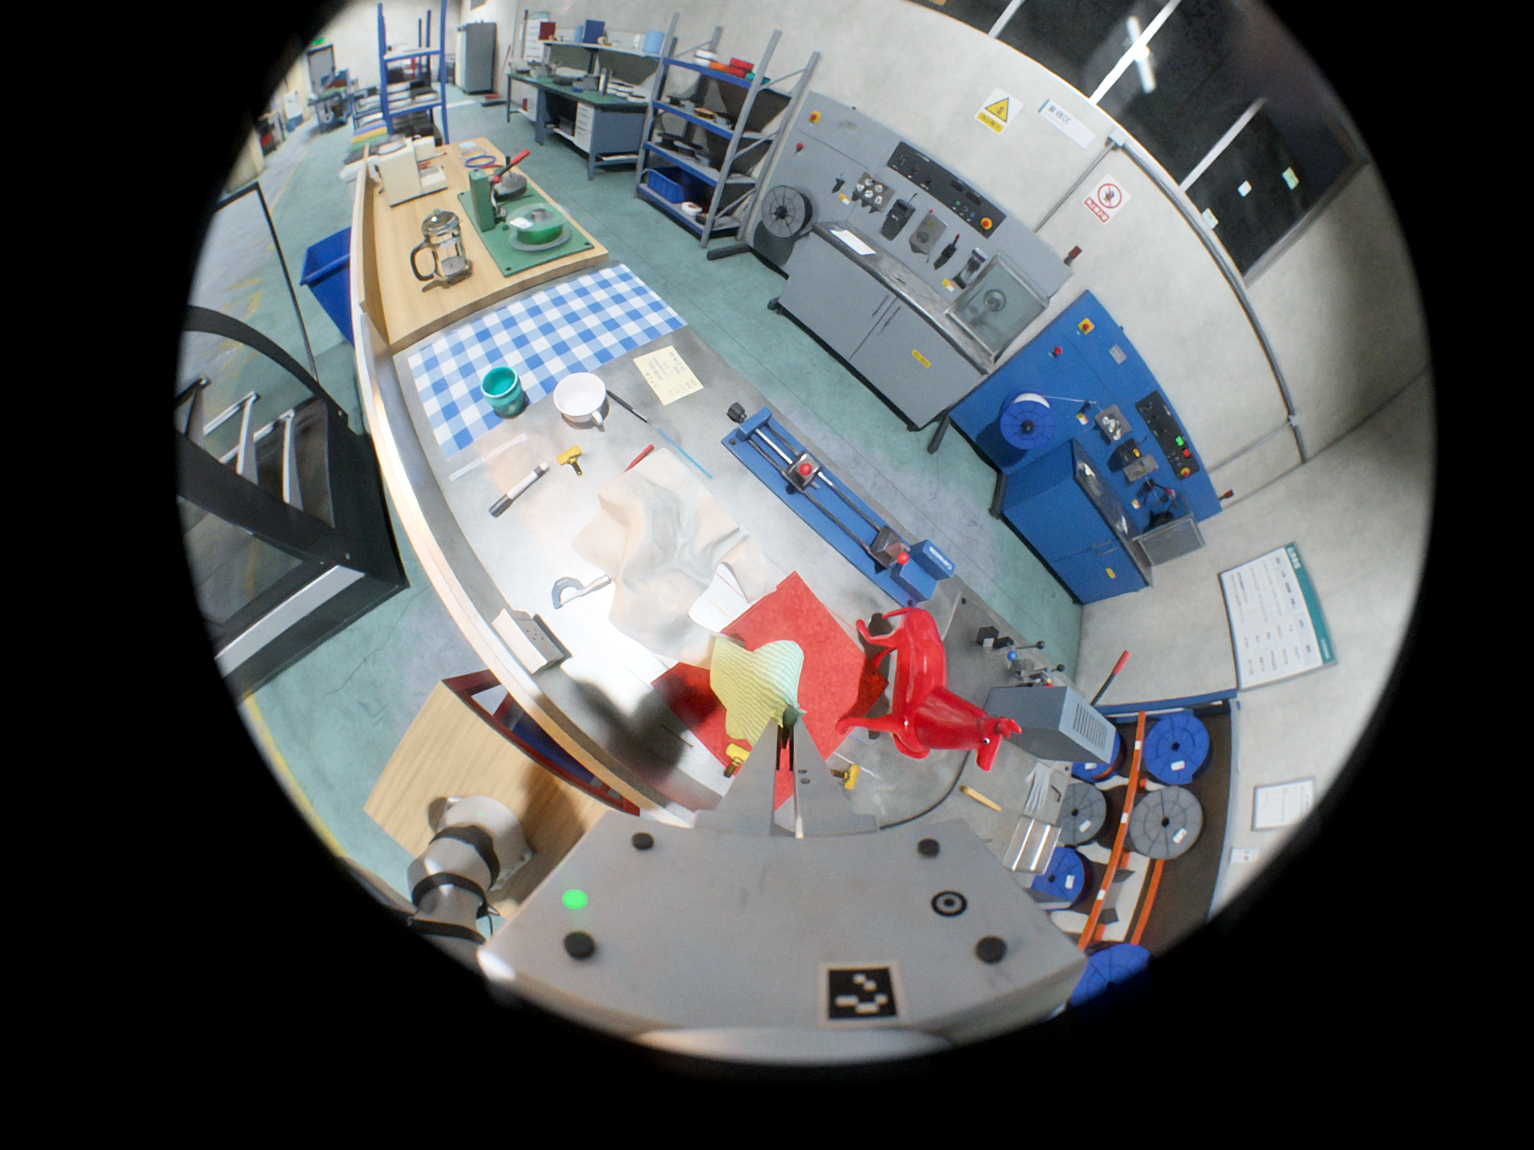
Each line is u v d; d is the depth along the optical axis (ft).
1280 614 1.917
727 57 5.611
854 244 6.150
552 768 1.051
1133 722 3.457
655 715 1.215
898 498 6.401
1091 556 6.173
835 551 2.161
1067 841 2.178
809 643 1.742
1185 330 4.036
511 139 7.950
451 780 0.631
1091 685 5.194
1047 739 1.395
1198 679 2.897
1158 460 5.257
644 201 8.477
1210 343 3.735
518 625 0.899
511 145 7.688
